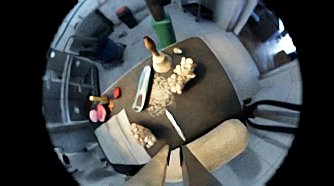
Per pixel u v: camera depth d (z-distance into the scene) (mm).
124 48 1141
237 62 799
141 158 292
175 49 294
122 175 379
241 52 788
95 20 656
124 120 319
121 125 319
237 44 803
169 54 309
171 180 144
